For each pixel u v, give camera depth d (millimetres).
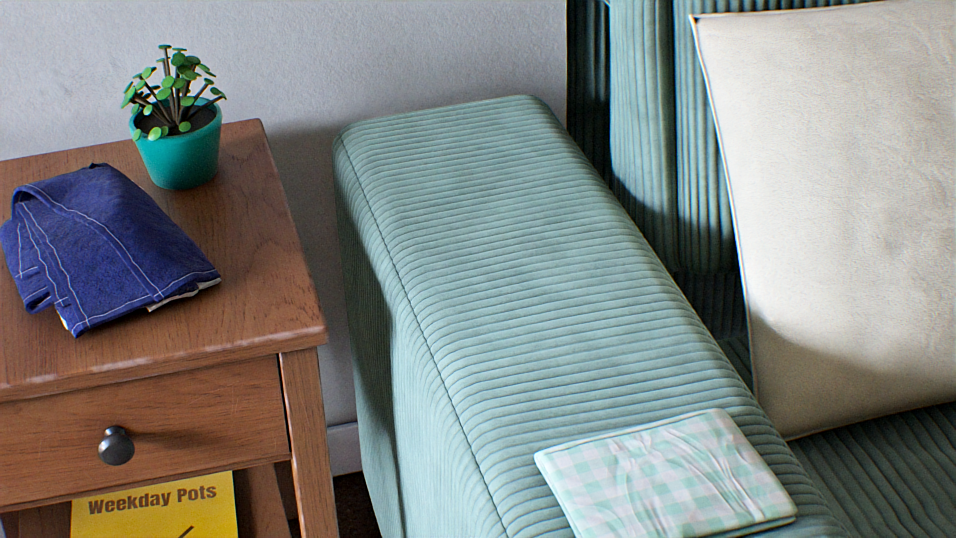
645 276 1314
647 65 1372
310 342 1319
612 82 1459
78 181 1435
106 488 1386
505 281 1320
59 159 1629
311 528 1454
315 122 1733
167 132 1487
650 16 1353
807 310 1274
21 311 1375
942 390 1296
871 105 1262
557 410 1160
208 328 1327
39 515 1777
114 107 1670
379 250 1420
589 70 1673
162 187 1551
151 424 1350
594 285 1306
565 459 1083
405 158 1531
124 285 1342
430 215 1430
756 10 1345
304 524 1450
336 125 1741
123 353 1304
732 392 1169
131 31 1627
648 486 1047
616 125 1465
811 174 1267
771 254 1284
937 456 1288
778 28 1295
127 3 1609
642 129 1407
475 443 1146
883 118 1261
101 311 1326
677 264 1471
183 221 1492
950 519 1225
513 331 1255
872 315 1267
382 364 1461
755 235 1295
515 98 1632
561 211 1412
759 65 1285
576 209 1413
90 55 1631
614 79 1447
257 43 1665
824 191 1265
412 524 1467
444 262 1357
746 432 1125
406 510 1489
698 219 1433
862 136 1261
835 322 1269
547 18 1722
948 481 1259
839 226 1264
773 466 1088
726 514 1019
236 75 1681
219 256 1429
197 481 1791
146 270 1345
